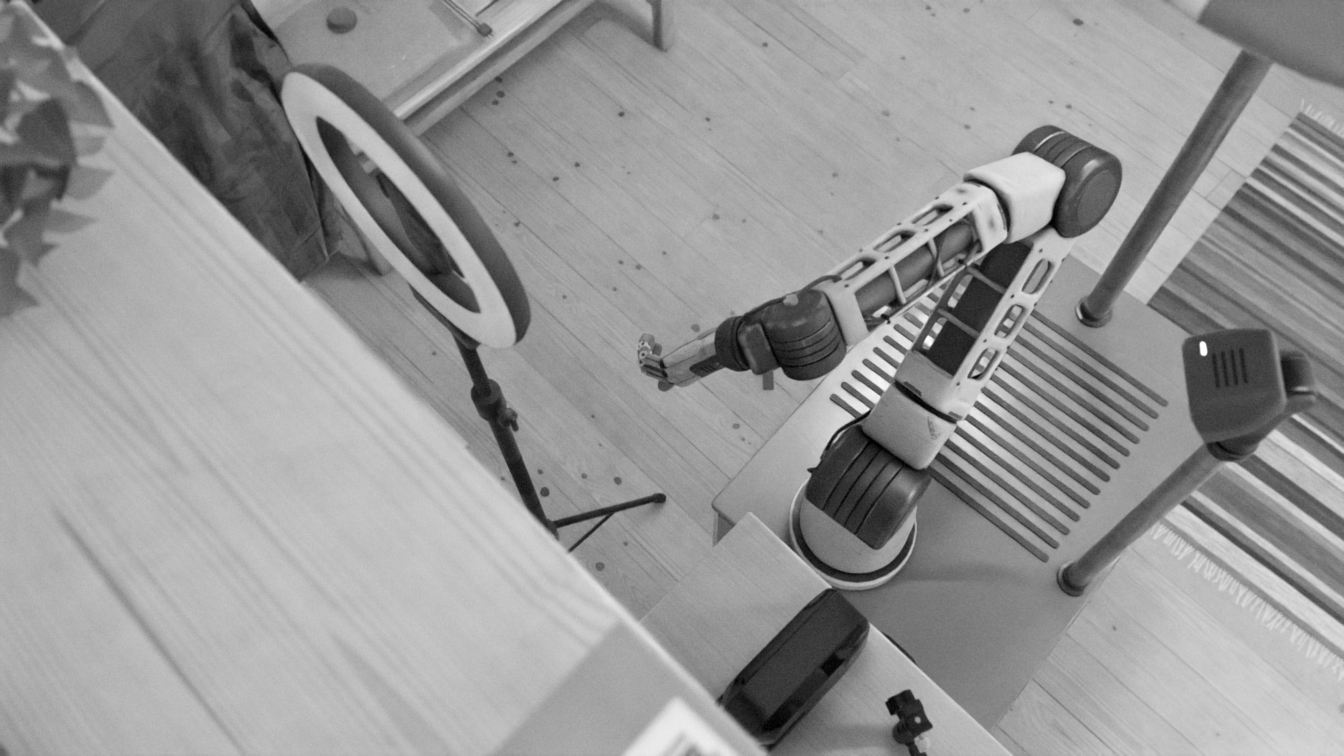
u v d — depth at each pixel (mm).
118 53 1314
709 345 1327
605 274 2653
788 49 2923
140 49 1333
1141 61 2892
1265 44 732
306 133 1078
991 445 1796
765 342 1295
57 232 708
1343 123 2807
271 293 742
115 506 683
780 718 1278
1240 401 1039
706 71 2898
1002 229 1341
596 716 531
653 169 2775
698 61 2911
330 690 636
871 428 1522
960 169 2762
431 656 643
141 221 767
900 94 2859
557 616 651
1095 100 2842
